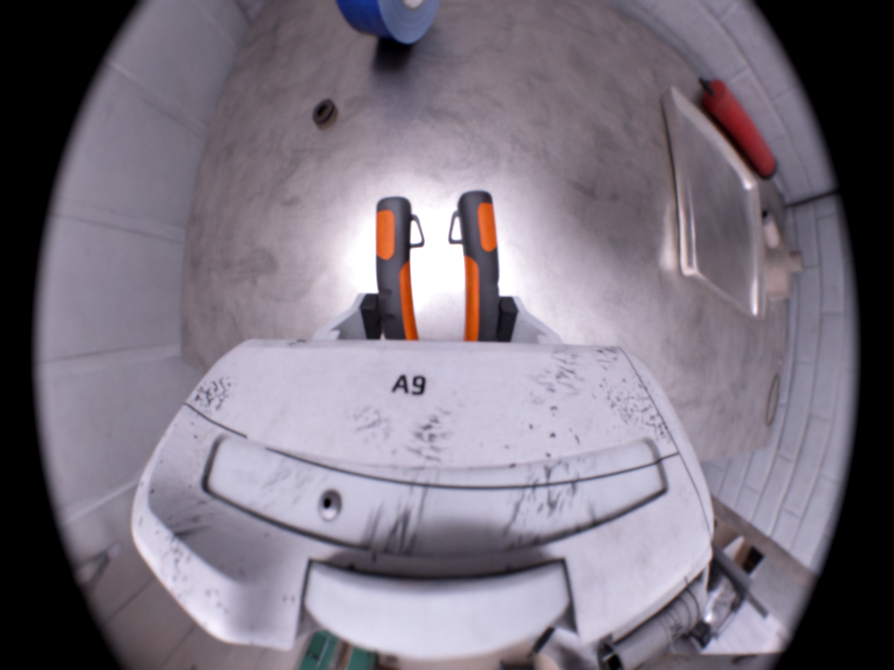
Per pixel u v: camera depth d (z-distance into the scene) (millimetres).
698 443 194
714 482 372
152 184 121
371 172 183
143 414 152
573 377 60
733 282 163
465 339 109
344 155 182
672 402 191
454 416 51
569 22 145
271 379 54
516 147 175
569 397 55
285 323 202
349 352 63
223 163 184
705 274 168
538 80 163
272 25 153
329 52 165
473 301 99
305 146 181
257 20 148
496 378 59
